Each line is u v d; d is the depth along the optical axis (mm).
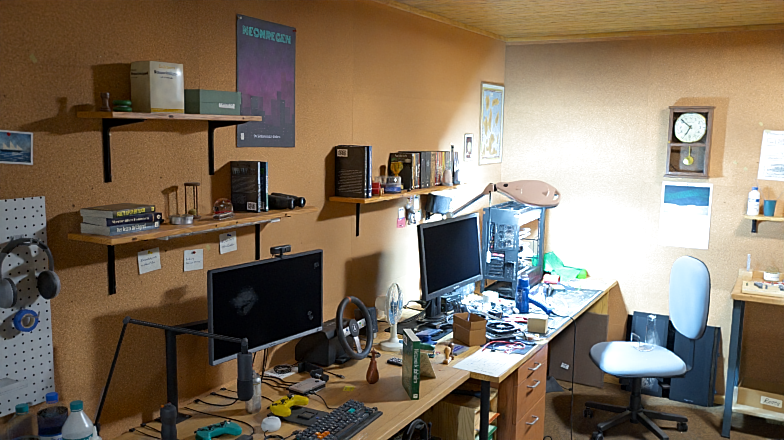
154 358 2408
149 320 2375
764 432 4114
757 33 4206
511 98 5022
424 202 4092
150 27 2278
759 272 4322
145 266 2338
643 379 4677
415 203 3990
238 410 2502
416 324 3601
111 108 2174
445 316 3699
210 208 2582
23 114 1929
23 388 1971
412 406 2563
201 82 2491
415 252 4044
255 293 2421
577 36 4713
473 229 3779
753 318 4390
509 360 3082
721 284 4461
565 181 4892
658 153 4563
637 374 3802
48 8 1967
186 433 2310
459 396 3164
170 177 2403
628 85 4610
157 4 2295
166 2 2326
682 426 4091
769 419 4248
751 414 4016
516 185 3876
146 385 2387
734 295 3899
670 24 4220
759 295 3871
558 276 4590
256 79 2739
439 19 4004
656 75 4517
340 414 2402
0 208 1871
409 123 3854
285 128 2917
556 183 4926
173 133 2399
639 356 4027
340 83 3245
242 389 2169
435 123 4131
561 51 4805
